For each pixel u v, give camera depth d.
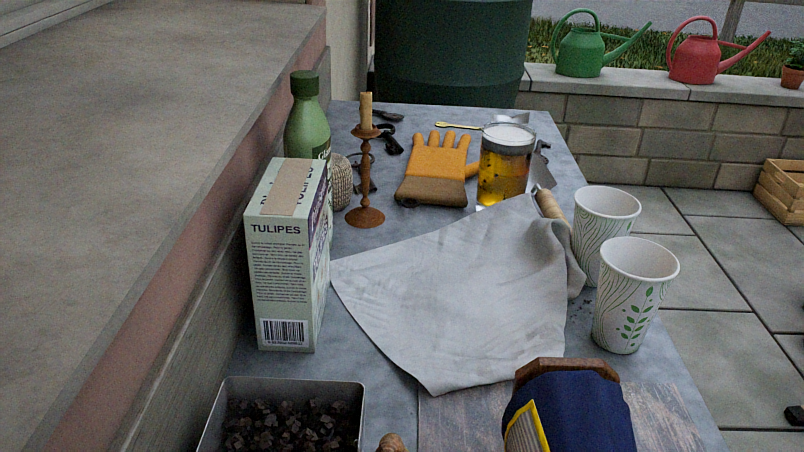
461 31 1.919
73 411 0.319
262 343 0.606
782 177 2.859
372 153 1.053
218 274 0.540
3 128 0.478
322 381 0.495
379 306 0.682
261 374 0.582
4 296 0.306
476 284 0.694
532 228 0.803
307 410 0.514
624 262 0.644
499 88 2.074
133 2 0.906
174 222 0.385
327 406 0.511
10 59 0.625
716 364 1.856
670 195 2.877
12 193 0.394
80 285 0.321
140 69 0.638
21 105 0.522
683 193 2.903
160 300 0.434
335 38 1.468
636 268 0.643
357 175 0.974
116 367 0.368
